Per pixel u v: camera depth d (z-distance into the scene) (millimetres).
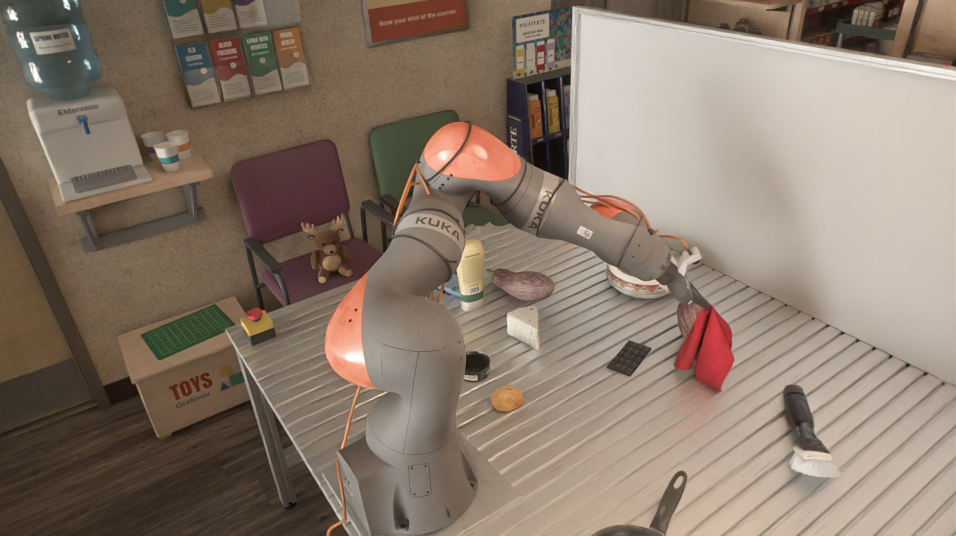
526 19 2971
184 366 2416
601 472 1353
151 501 2247
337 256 2533
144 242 2499
